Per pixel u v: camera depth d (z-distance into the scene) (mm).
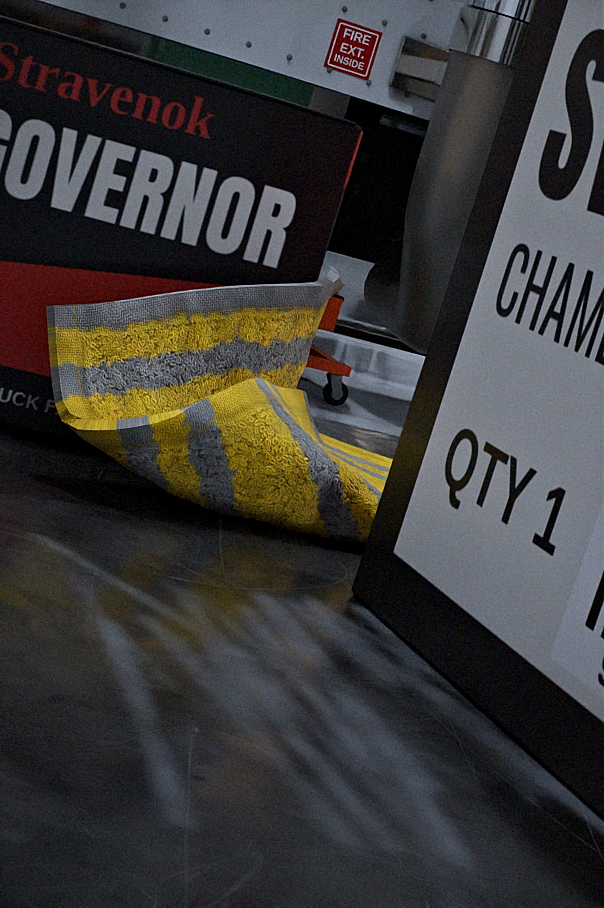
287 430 513
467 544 433
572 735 380
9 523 446
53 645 368
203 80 536
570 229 419
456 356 455
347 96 3106
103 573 429
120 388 507
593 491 391
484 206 457
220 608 431
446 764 371
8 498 468
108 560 441
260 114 542
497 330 440
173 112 535
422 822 335
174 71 532
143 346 513
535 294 427
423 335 3138
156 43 2967
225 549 487
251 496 511
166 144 537
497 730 404
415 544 455
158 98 532
